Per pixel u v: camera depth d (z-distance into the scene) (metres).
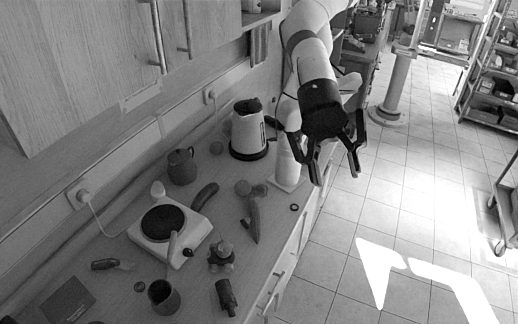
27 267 0.682
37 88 0.360
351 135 2.854
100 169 0.819
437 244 1.863
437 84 4.124
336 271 1.740
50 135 0.403
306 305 1.569
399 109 3.119
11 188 0.598
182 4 0.580
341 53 2.397
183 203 1.006
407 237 1.925
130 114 0.919
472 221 2.008
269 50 1.780
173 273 0.791
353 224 2.034
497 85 2.748
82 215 0.840
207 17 0.674
